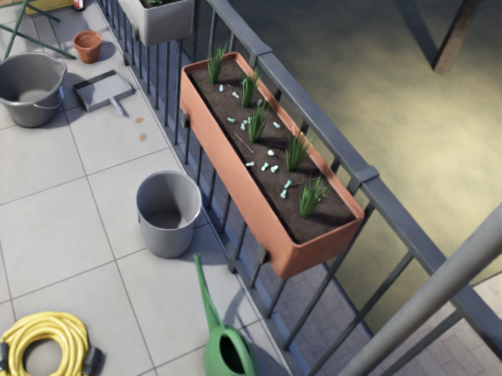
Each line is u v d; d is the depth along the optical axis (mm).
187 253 1872
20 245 1889
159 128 2324
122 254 1867
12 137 2279
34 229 1940
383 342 790
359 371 890
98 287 1773
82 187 2084
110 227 1949
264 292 1763
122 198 2046
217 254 1870
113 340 1638
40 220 1969
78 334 1603
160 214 1989
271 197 964
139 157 2199
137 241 1907
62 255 1862
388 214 870
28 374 1538
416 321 704
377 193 902
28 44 2770
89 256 1860
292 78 1125
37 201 2033
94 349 1572
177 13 1439
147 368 1573
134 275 1807
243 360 1338
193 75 1216
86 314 1701
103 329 1664
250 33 1245
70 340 1574
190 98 1193
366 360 854
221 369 1424
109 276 1804
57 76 2355
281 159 1031
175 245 1772
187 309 1718
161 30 1457
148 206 1920
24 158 2192
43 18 2949
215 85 1191
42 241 1903
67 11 3003
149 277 1802
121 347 1621
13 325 1646
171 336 1649
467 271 587
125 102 2446
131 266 1833
